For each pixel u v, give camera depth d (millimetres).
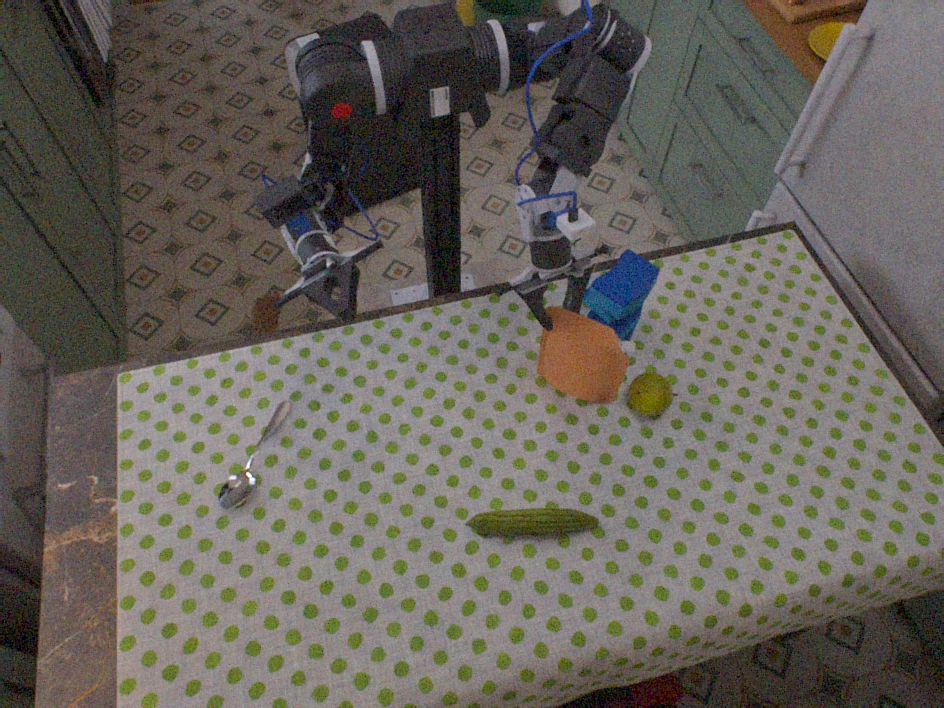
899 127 1302
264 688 949
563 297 1306
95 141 2297
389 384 1203
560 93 920
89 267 1923
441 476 1115
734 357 1240
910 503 1099
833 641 1769
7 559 1201
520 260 2410
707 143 2071
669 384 1143
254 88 2871
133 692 948
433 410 1177
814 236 1593
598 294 1124
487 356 1234
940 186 1247
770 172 1834
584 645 979
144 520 1072
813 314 1291
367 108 1071
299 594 1016
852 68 1377
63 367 1597
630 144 2558
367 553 1048
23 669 1164
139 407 1174
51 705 940
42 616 999
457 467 1123
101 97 2373
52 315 1627
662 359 1235
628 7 2359
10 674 1126
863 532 1069
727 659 1743
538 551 1052
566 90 910
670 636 997
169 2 3174
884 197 1373
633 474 1120
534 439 1151
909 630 1786
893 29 1268
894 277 1395
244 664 967
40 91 1887
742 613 1014
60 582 1024
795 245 1380
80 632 988
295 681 953
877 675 1730
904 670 1737
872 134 1366
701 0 1944
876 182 1383
